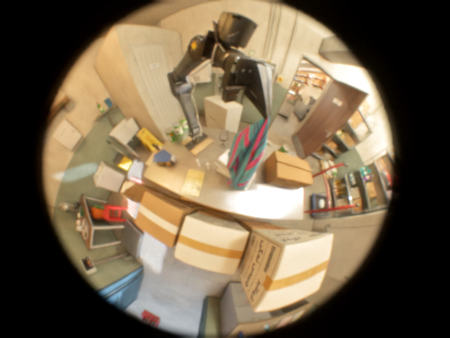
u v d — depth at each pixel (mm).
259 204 394
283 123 2370
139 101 763
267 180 431
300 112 2597
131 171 1354
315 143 1032
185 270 585
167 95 1150
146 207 369
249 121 2081
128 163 1310
